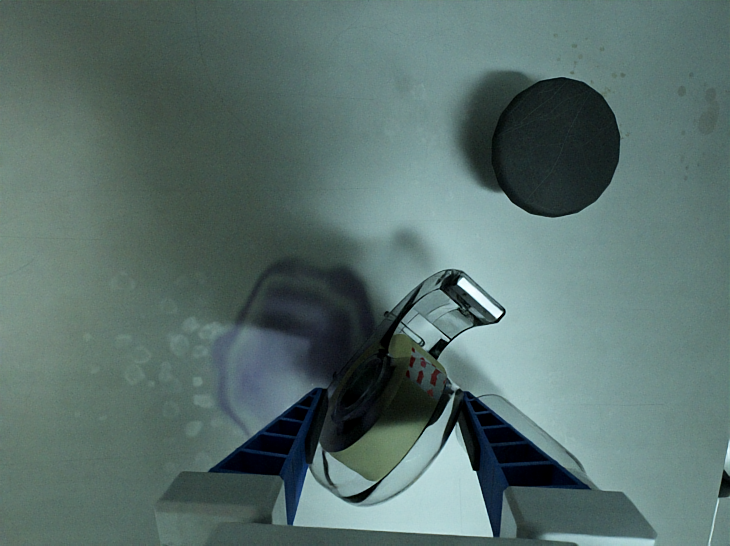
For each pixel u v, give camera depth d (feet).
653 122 0.631
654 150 0.637
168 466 0.596
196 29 0.527
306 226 0.579
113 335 0.562
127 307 0.560
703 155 0.650
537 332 0.650
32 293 0.541
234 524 0.229
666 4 0.609
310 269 0.587
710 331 0.695
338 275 0.594
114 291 0.555
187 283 0.566
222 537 0.220
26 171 0.521
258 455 0.331
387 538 0.217
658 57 0.619
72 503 0.584
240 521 0.256
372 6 0.553
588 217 0.637
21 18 0.499
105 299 0.554
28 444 0.565
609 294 0.659
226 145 0.550
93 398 0.569
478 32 0.577
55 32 0.506
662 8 0.609
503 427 0.371
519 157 0.499
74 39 0.510
